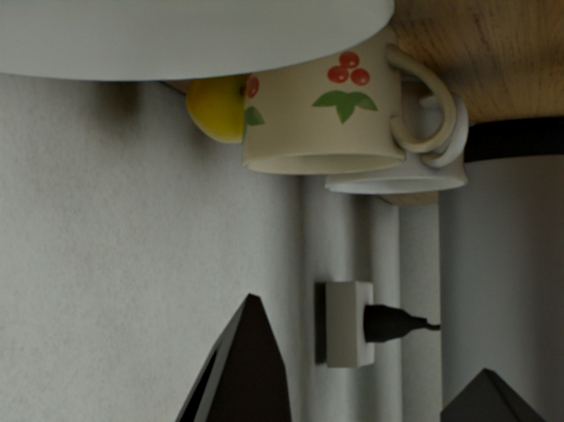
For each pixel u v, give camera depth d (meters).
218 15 0.347
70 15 0.348
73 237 0.563
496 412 0.137
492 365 0.851
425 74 0.515
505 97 0.753
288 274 0.980
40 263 0.529
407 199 1.444
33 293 0.521
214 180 0.784
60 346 0.547
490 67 0.657
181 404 0.712
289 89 0.514
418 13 0.533
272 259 0.929
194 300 0.739
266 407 0.110
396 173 0.655
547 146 0.832
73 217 0.564
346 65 0.511
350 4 0.309
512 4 0.523
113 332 0.610
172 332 0.698
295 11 0.332
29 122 0.521
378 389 1.405
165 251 0.688
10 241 0.501
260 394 0.112
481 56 0.628
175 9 0.346
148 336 0.659
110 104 0.611
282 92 0.516
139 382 0.645
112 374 0.608
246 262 0.856
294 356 0.996
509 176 0.841
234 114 0.589
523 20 0.553
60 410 0.547
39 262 0.528
